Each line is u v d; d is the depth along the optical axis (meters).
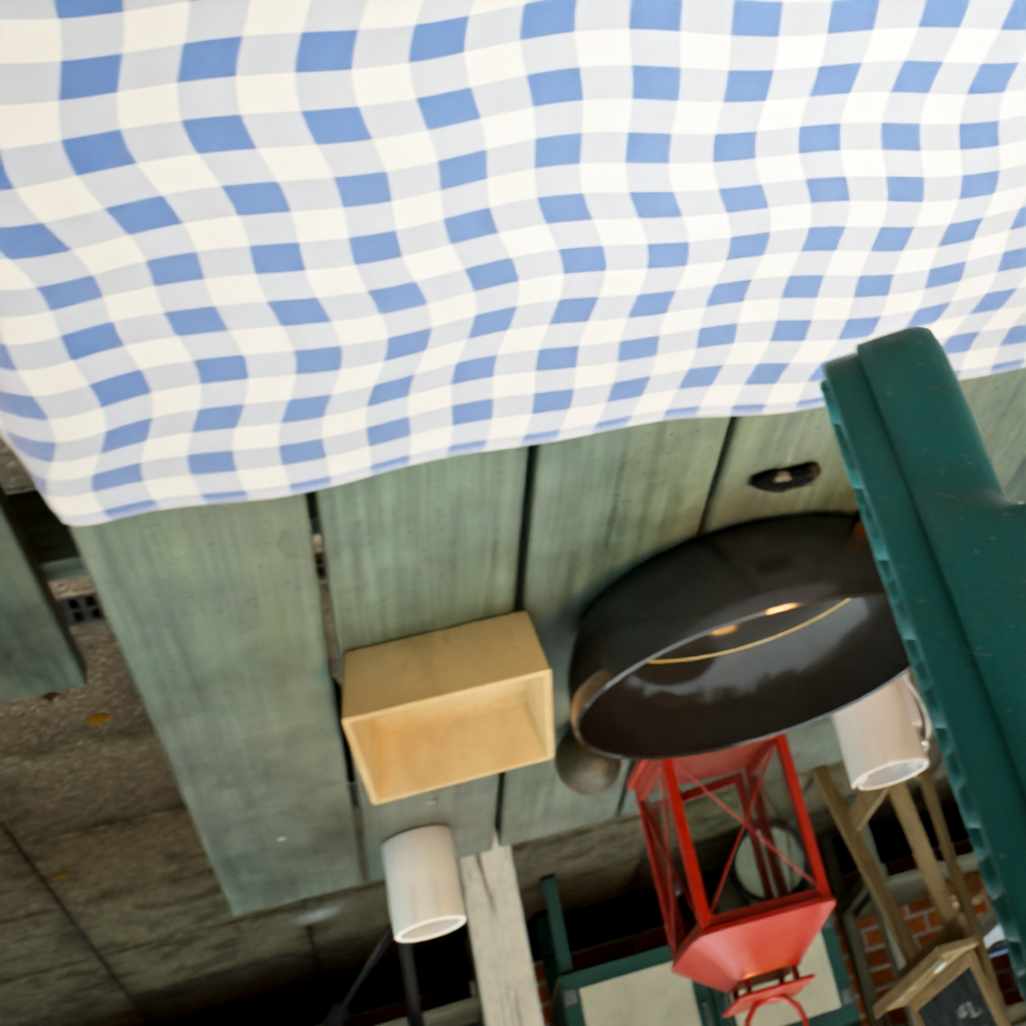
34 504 1.658
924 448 0.126
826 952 4.931
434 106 0.758
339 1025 3.253
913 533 0.119
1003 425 1.288
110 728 2.988
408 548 1.133
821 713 1.501
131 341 0.832
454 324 0.916
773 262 0.970
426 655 1.249
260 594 1.119
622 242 0.901
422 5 0.701
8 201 0.710
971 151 0.938
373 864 1.729
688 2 0.754
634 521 1.216
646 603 1.243
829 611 1.507
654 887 5.467
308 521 1.058
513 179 0.823
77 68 0.668
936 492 0.122
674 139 0.838
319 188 0.780
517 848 4.534
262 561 1.079
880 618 1.485
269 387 0.908
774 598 1.226
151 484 0.952
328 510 1.051
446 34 0.721
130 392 0.865
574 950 5.296
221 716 1.272
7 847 3.310
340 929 4.640
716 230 0.922
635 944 5.357
